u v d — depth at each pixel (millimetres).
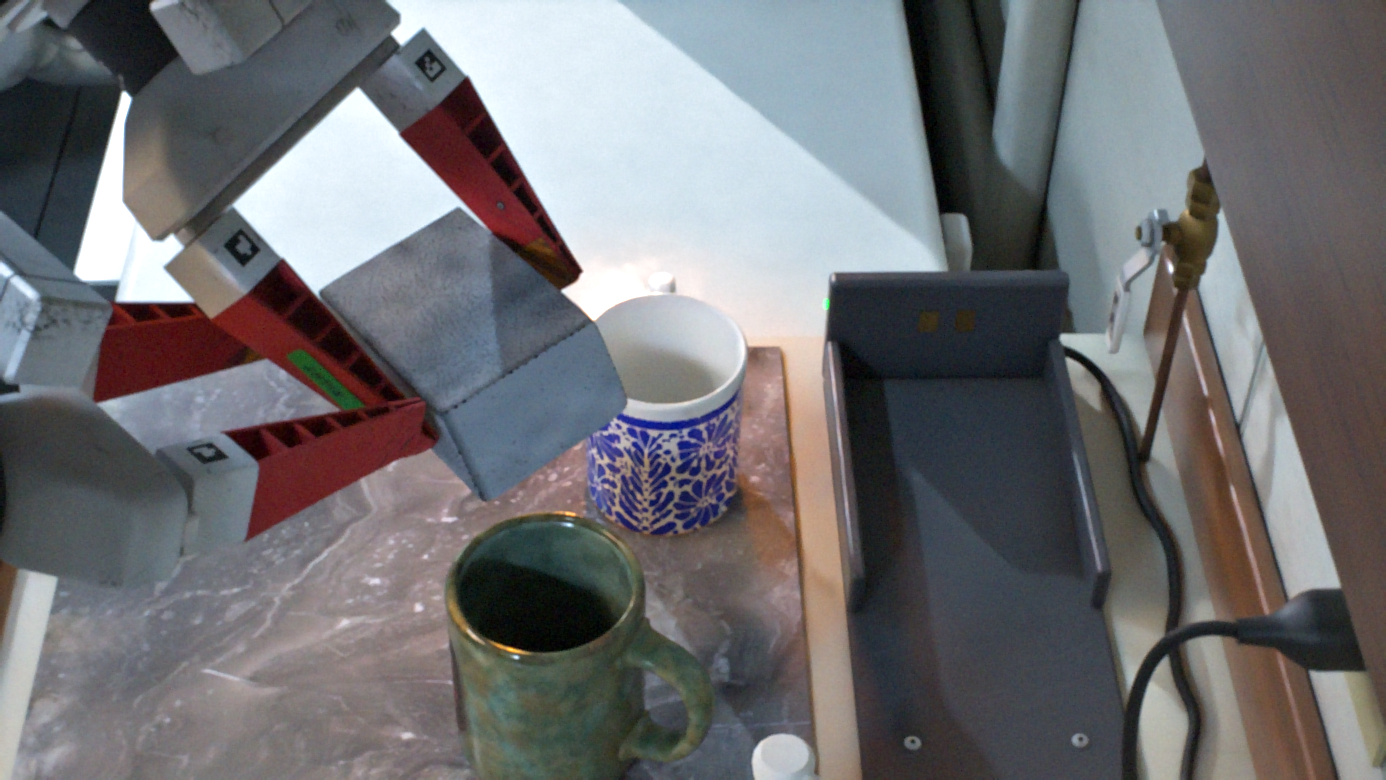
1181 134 1192
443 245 756
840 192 1400
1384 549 214
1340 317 227
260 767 1007
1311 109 236
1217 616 1076
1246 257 262
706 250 1357
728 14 1542
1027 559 1102
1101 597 1071
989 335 1177
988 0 1821
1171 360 1107
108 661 1050
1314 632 793
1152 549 1116
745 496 1135
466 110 745
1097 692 1042
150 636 1062
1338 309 228
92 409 610
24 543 586
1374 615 217
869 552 1104
